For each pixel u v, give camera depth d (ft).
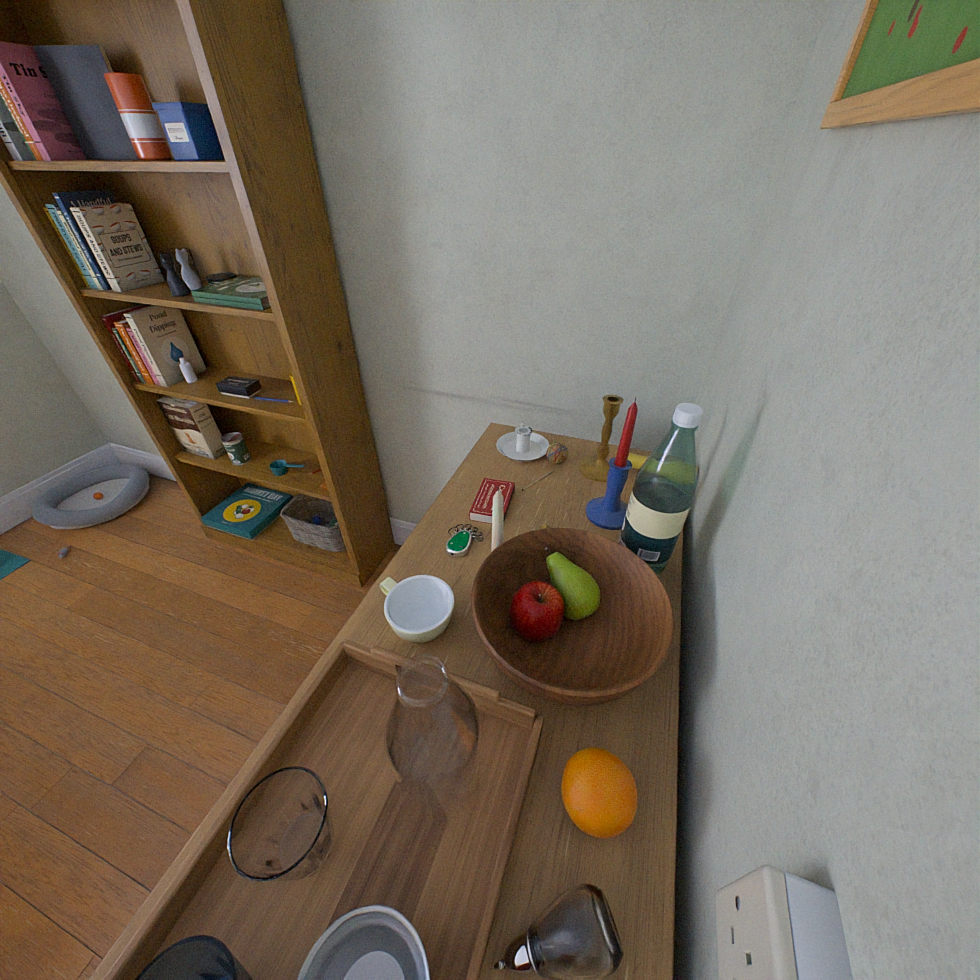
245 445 5.560
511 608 1.943
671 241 3.099
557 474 3.022
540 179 3.154
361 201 3.701
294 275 3.611
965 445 0.687
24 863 3.602
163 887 1.344
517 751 1.620
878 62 1.326
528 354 3.996
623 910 1.298
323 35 3.098
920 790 0.625
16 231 5.425
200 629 5.345
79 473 7.491
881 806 0.689
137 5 3.307
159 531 6.719
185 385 5.041
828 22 2.166
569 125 2.914
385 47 3.013
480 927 1.175
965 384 0.716
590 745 1.655
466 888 1.322
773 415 1.635
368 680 1.839
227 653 5.088
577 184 3.094
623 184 3.001
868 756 0.742
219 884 1.332
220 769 4.138
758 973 0.719
